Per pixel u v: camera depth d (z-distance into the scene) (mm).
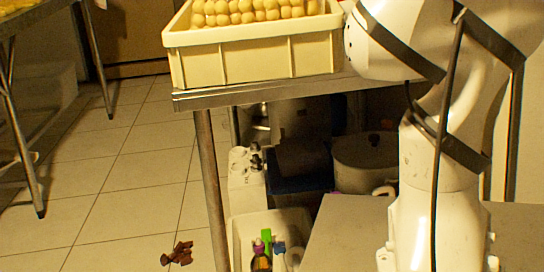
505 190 1213
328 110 2163
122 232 2401
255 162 1892
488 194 1311
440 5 661
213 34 1056
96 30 4397
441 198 748
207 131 1169
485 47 674
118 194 2733
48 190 2866
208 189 1215
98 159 3159
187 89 1113
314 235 949
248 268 1666
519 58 694
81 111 3987
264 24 1050
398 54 676
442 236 737
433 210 617
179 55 1077
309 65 1091
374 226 955
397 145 1543
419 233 750
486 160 744
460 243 731
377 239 919
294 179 1872
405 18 660
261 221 1809
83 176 2973
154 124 3581
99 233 2417
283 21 1048
